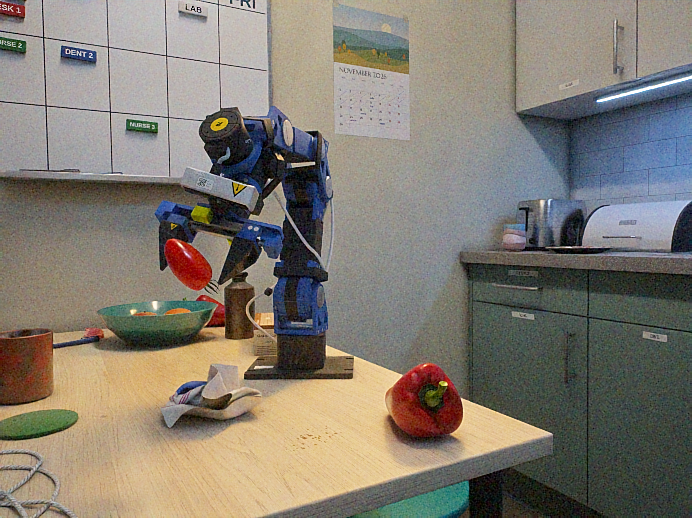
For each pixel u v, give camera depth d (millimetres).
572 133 2257
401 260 1861
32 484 502
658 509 1393
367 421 662
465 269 2006
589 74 1813
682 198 1868
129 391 806
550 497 1784
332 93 1711
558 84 1926
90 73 1357
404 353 1878
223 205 656
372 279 1805
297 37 1647
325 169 928
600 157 2144
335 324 1739
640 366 1424
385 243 1826
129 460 554
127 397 775
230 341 1186
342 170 1737
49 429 631
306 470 525
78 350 1111
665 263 1318
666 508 1374
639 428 1432
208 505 459
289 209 925
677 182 1882
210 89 1507
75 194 1359
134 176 1356
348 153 1746
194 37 1482
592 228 1882
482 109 2026
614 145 2089
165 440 608
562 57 1907
